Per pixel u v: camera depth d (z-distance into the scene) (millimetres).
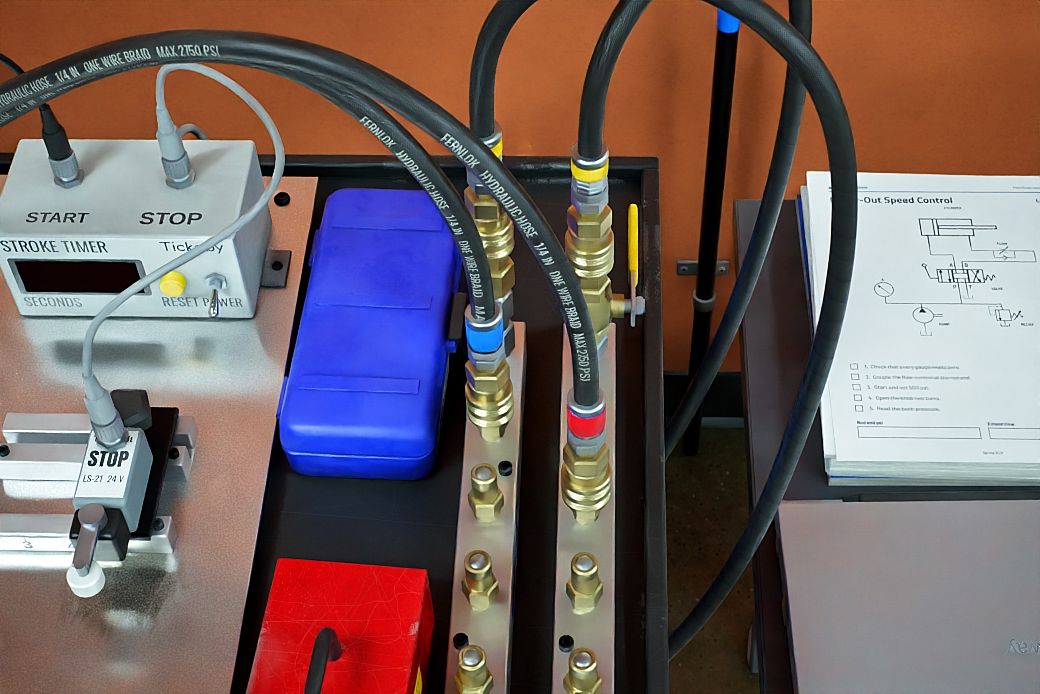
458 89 1668
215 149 988
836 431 1120
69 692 839
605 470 839
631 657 860
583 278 882
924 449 1108
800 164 1732
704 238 1744
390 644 786
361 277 972
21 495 919
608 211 856
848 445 1112
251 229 986
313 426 903
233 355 980
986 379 1145
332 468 926
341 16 1598
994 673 1010
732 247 1839
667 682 835
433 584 892
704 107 1673
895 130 1687
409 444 902
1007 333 1171
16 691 840
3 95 736
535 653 863
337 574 812
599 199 840
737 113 1678
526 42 1615
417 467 919
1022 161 1715
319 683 740
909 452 1107
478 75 778
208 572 883
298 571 814
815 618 1039
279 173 808
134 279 972
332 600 803
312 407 910
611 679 817
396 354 933
